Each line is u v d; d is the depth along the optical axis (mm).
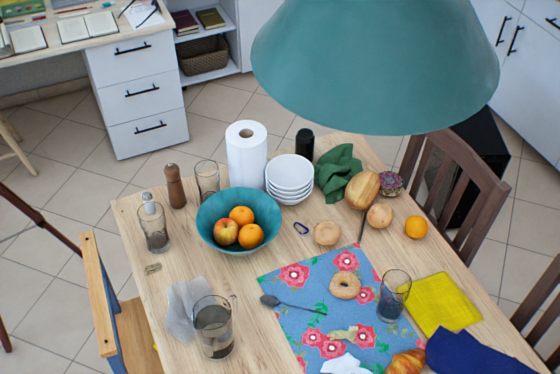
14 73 3218
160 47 2642
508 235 2675
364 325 1527
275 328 1528
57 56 3250
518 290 2472
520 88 2888
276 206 1683
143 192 1751
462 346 1483
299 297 1587
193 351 1485
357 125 754
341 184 1812
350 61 738
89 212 2790
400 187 1815
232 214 1692
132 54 2609
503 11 2836
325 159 1909
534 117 2858
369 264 1660
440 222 1961
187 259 1682
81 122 3242
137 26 2514
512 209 2782
